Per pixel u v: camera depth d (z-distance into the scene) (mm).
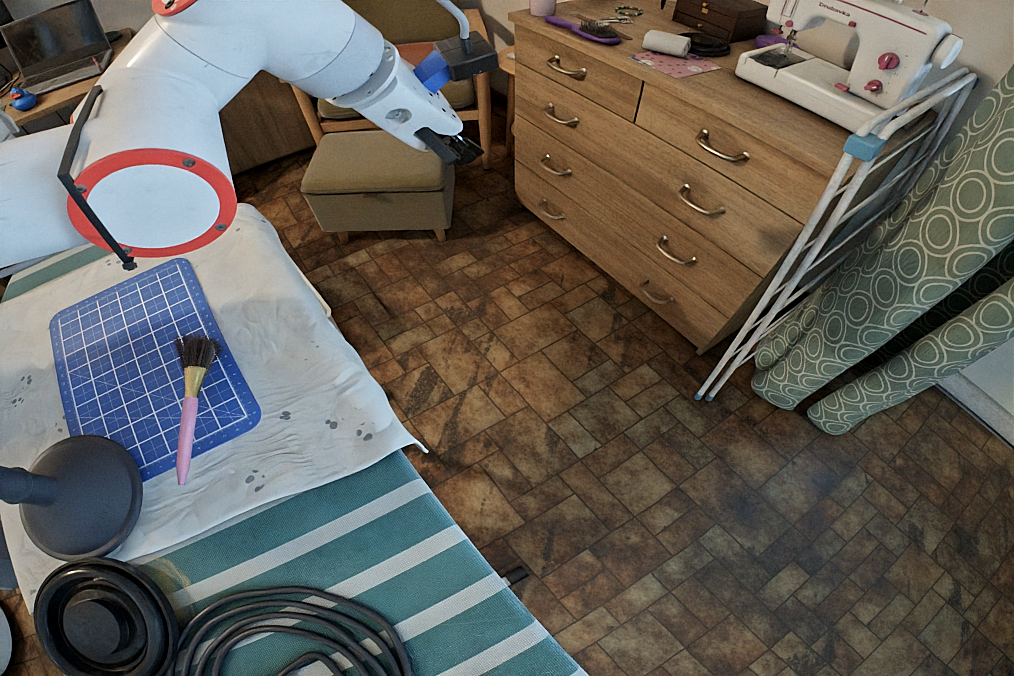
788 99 825
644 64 931
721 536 1011
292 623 272
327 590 292
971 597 804
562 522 1056
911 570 889
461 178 1936
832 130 774
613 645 847
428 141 420
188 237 237
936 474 1059
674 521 1046
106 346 428
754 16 991
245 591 283
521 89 1320
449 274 1594
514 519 1063
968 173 580
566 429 1225
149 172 198
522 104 1360
